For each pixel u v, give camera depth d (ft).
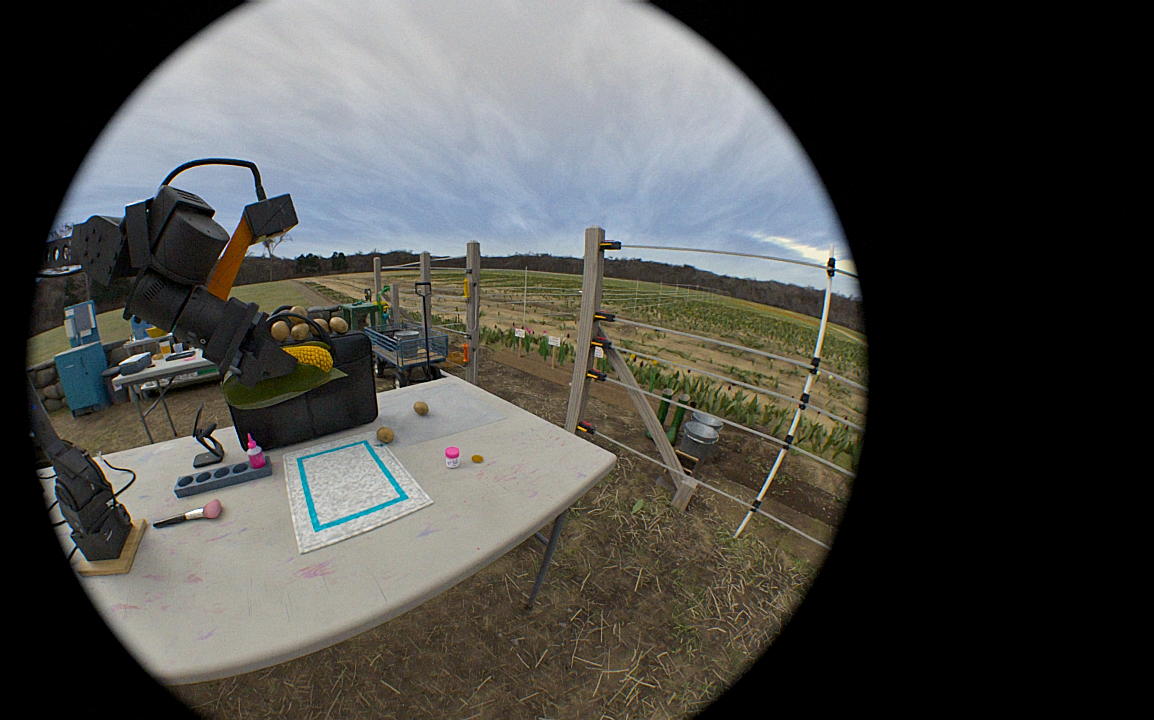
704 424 5.323
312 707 1.626
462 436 2.497
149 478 1.605
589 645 2.273
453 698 1.879
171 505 1.410
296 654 0.819
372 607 1.038
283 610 0.955
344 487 1.813
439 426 2.666
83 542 0.706
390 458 2.158
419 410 2.808
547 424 2.659
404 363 8.829
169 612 0.752
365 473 1.971
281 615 0.929
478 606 2.945
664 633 2.146
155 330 7.986
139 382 4.398
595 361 9.043
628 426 7.063
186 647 0.635
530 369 11.500
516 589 3.145
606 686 1.763
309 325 2.240
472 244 7.586
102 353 7.626
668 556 3.197
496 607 2.917
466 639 2.531
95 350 7.102
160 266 0.513
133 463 1.727
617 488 4.835
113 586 0.713
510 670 2.141
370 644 2.429
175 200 0.473
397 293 11.864
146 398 8.618
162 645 0.587
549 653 2.273
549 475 1.939
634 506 4.300
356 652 2.316
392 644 2.454
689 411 7.030
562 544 3.776
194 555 1.109
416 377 11.112
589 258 4.717
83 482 0.746
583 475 1.906
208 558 1.119
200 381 10.760
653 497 4.448
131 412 7.402
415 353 9.406
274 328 2.040
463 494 1.794
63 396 6.894
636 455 5.778
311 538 1.374
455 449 2.081
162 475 1.675
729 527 3.337
